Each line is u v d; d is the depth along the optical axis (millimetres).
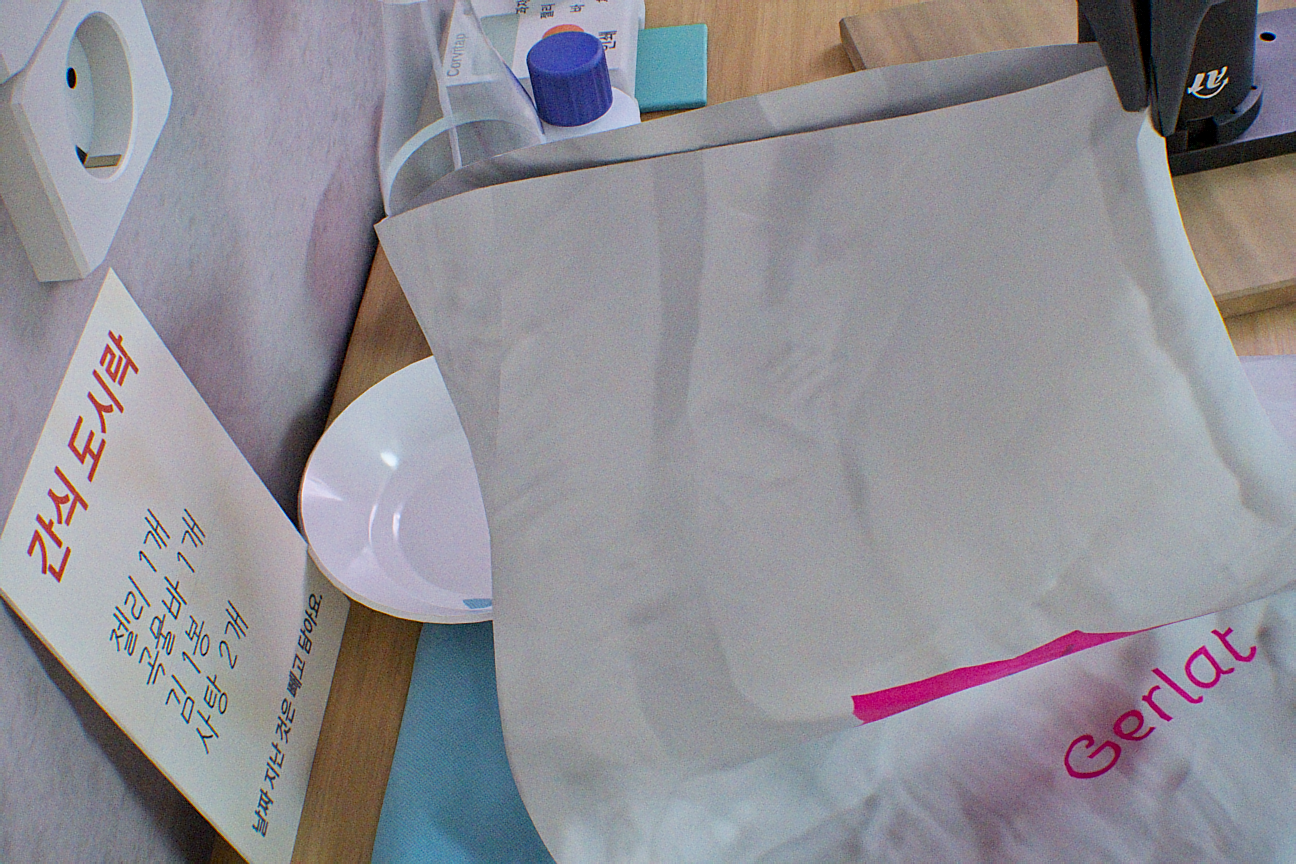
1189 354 314
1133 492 336
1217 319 319
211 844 522
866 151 354
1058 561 354
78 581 432
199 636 479
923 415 351
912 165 342
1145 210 300
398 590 547
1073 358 321
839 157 361
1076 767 452
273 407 587
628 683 424
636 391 419
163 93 471
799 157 372
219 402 543
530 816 468
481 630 534
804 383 375
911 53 695
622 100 656
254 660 503
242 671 496
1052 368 325
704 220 399
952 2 715
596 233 431
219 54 545
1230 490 334
